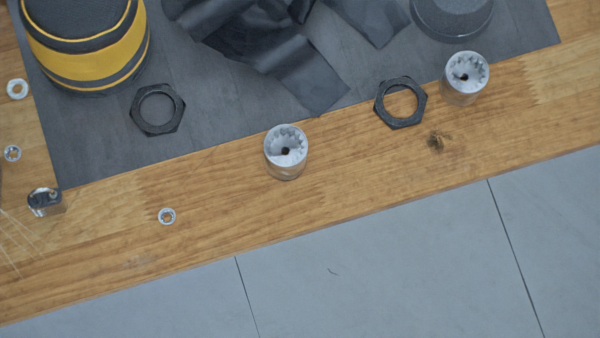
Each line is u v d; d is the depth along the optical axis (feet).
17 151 4.110
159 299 6.525
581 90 4.205
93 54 3.817
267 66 4.077
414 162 4.133
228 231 4.065
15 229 4.054
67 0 3.772
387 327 6.512
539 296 6.566
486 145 4.152
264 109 4.162
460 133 4.161
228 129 4.143
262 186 4.104
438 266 6.595
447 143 4.151
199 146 4.127
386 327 6.512
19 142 4.125
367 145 4.145
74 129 4.134
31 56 4.192
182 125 4.144
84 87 4.033
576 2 4.281
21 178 4.095
